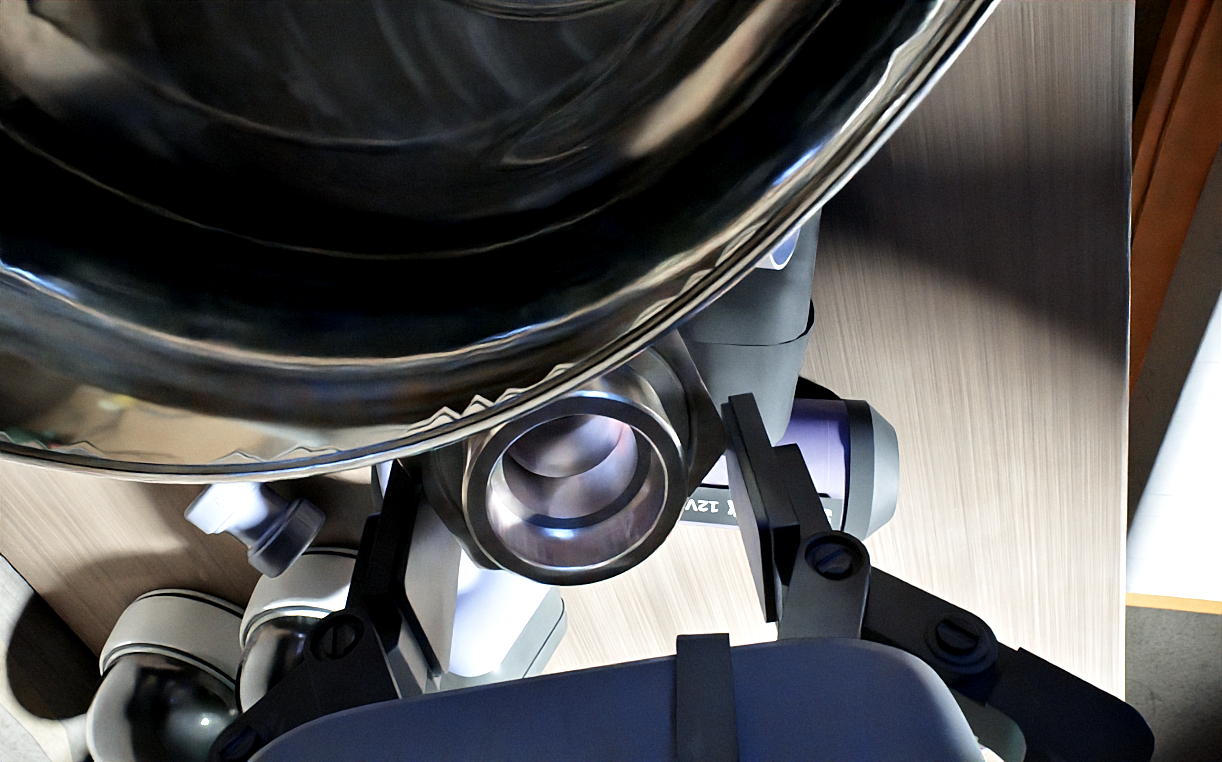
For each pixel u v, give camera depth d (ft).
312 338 0.329
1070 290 0.951
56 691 1.705
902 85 0.192
